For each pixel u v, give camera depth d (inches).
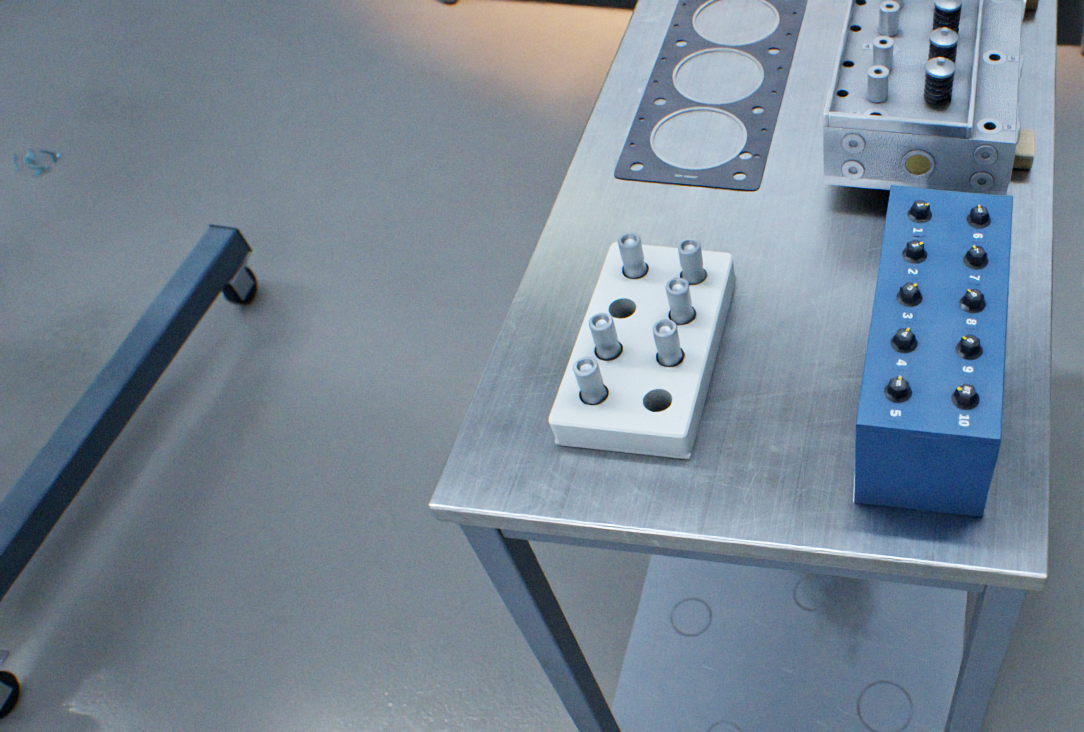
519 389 36.47
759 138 44.16
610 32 105.30
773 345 37.70
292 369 80.13
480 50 103.43
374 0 108.20
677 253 38.44
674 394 34.69
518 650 67.05
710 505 33.81
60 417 77.37
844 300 38.98
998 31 42.73
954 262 34.07
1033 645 67.50
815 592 61.62
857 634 60.10
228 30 105.03
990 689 41.09
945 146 39.24
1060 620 68.52
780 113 45.22
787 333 38.03
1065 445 76.56
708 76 46.66
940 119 39.49
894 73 41.08
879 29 42.51
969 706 42.81
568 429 34.20
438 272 86.09
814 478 34.43
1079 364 80.96
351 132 96.15
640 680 58.41
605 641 67.45
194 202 90.67
